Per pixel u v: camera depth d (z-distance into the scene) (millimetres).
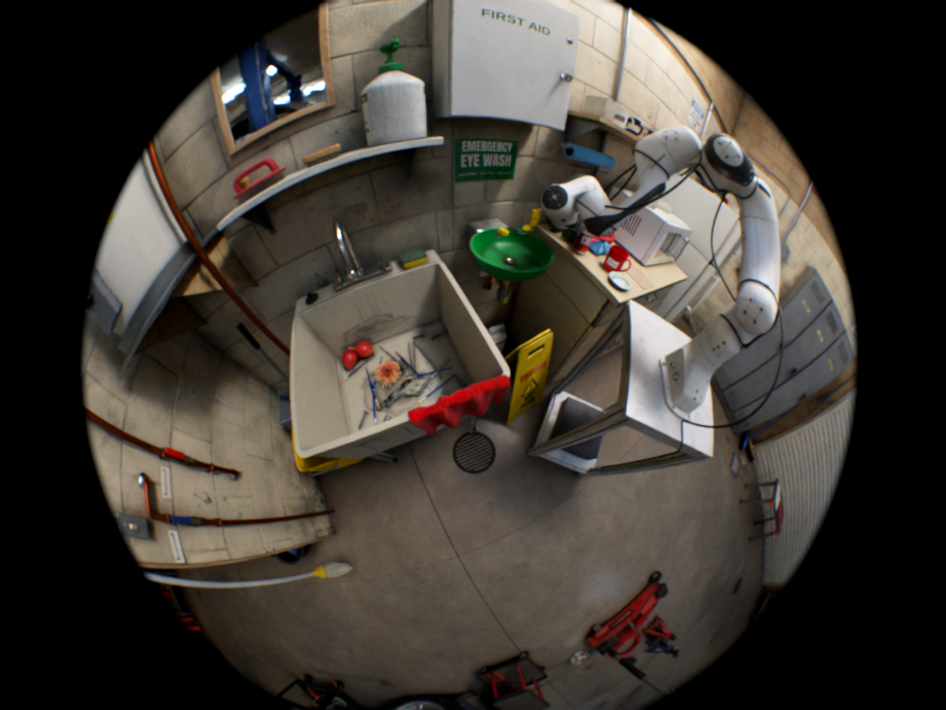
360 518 991
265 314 631
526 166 604
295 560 704
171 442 200
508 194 702
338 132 294
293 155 280
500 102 284
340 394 794
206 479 301
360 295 698
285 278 580
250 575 529
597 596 702
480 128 433
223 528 263
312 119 219
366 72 160
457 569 876
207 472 319
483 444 1256
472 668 426
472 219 756
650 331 540
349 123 286
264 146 198
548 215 477
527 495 1105
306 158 248
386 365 849
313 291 695
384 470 1152
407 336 952
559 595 751
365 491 1078
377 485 1104
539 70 188
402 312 856
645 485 1074
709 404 416
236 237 346
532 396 1234
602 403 1388
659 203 623
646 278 723
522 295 1248
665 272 793
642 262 766
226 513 316
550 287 980
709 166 120
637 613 466
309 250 560
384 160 436
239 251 387
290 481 800
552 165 618
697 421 393
